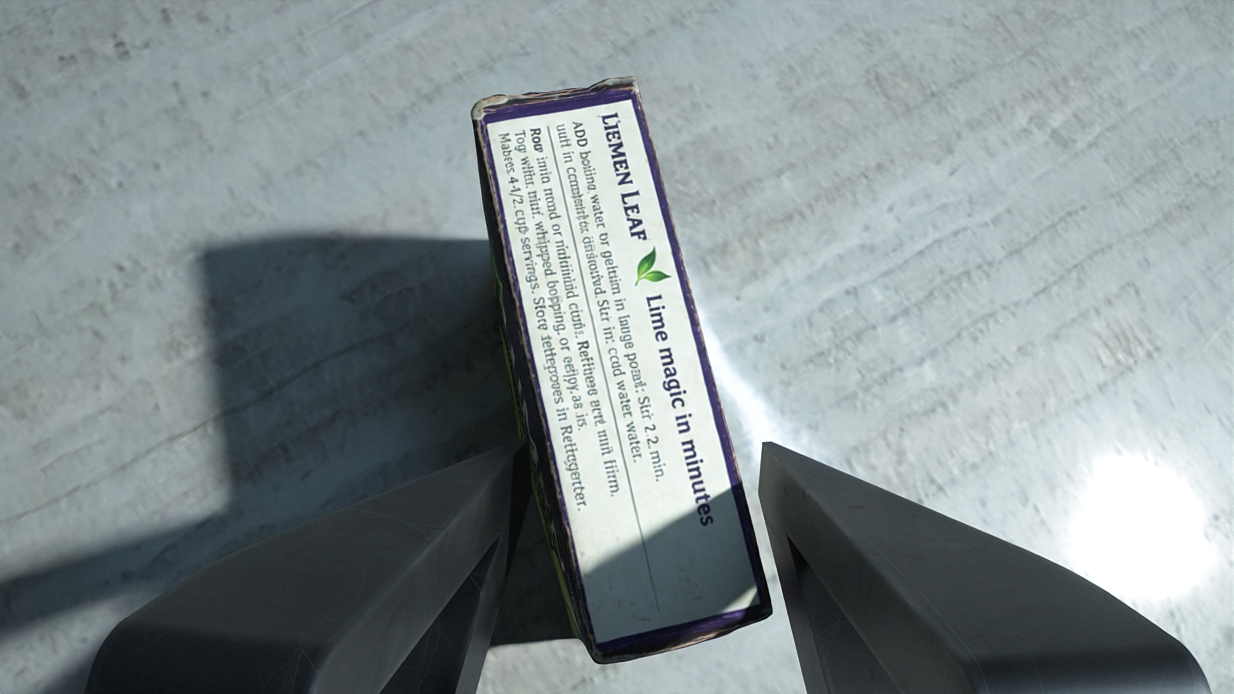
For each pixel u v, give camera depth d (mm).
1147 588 204
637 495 128
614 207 139
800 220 221
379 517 104
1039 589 83
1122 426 214
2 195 206
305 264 207
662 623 123
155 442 194
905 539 97
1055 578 85
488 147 141
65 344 198
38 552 186
